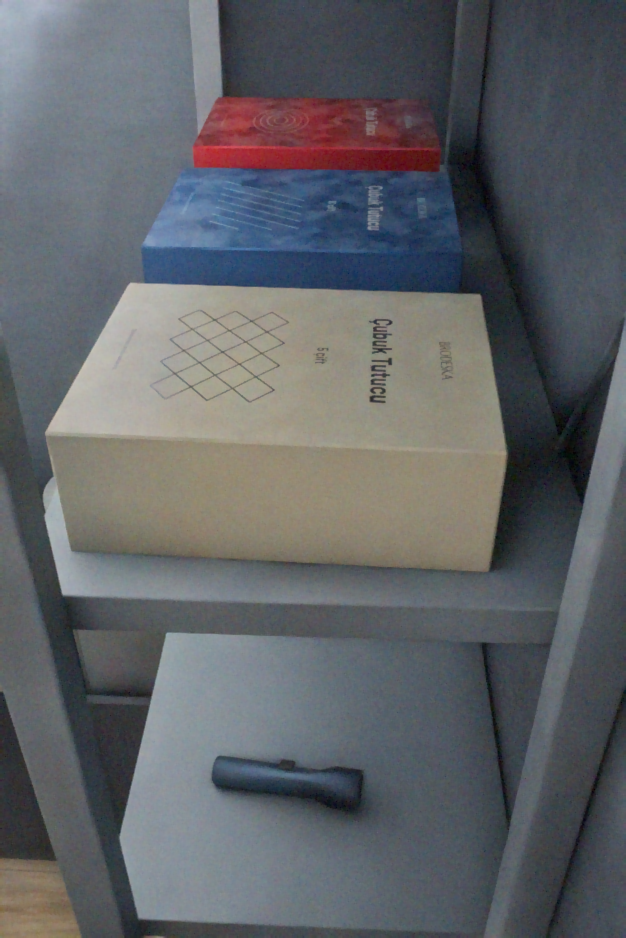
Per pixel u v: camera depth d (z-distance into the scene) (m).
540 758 0.552
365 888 0.775
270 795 0.849
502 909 0.662
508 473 0.625
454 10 1.129
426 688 0.953
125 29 1.159
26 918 1.704
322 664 0.980
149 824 0.825
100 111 1.222
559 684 0.509
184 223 0.762
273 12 1.140
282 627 0.537
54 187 1.287
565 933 0.626
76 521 0.544
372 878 0.783
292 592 0.531
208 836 0.815
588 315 0.608
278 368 0.564
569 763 0.544
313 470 0.508
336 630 0.536
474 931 0.745
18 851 1.782
